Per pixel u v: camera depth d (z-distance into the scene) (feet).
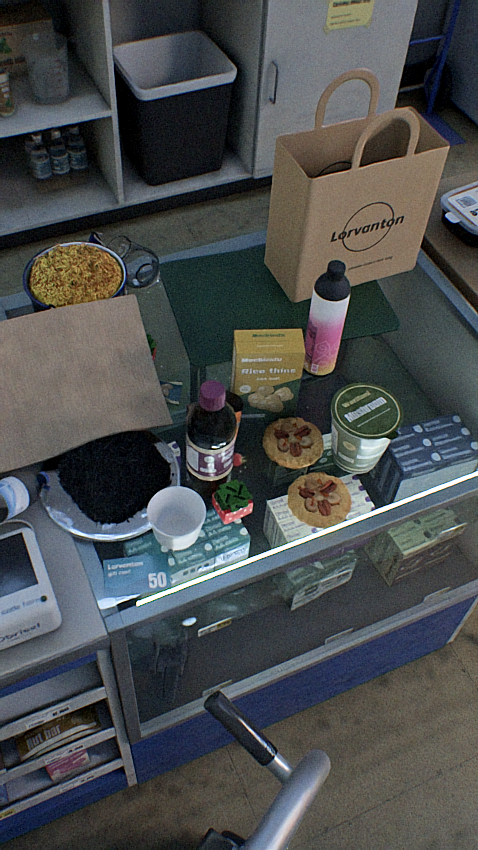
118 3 8.915
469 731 5.947
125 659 3.543
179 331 4.272
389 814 5.572
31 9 8.244
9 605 3.027
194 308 4.376
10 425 3.686
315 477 3.669
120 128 9.931
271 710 5.331
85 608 3.283
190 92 8.435
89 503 3.510
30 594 3.058
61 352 3.760
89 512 3.509
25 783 4.683
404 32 8.796
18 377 3.709
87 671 3.850
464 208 4.797
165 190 9.197
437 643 5.864
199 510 3.415
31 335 3.725
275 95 8.564
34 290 3.897
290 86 8.704
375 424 3.504
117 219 9.370
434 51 11.338
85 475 3.567
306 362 4.065
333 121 9.320
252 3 8.096
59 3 8.650
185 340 4.225
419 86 10.957
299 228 4.057
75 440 3.666
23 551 3.168
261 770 5.714
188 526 3.511
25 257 8.961
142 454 3.644
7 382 3.694
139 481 3.566
